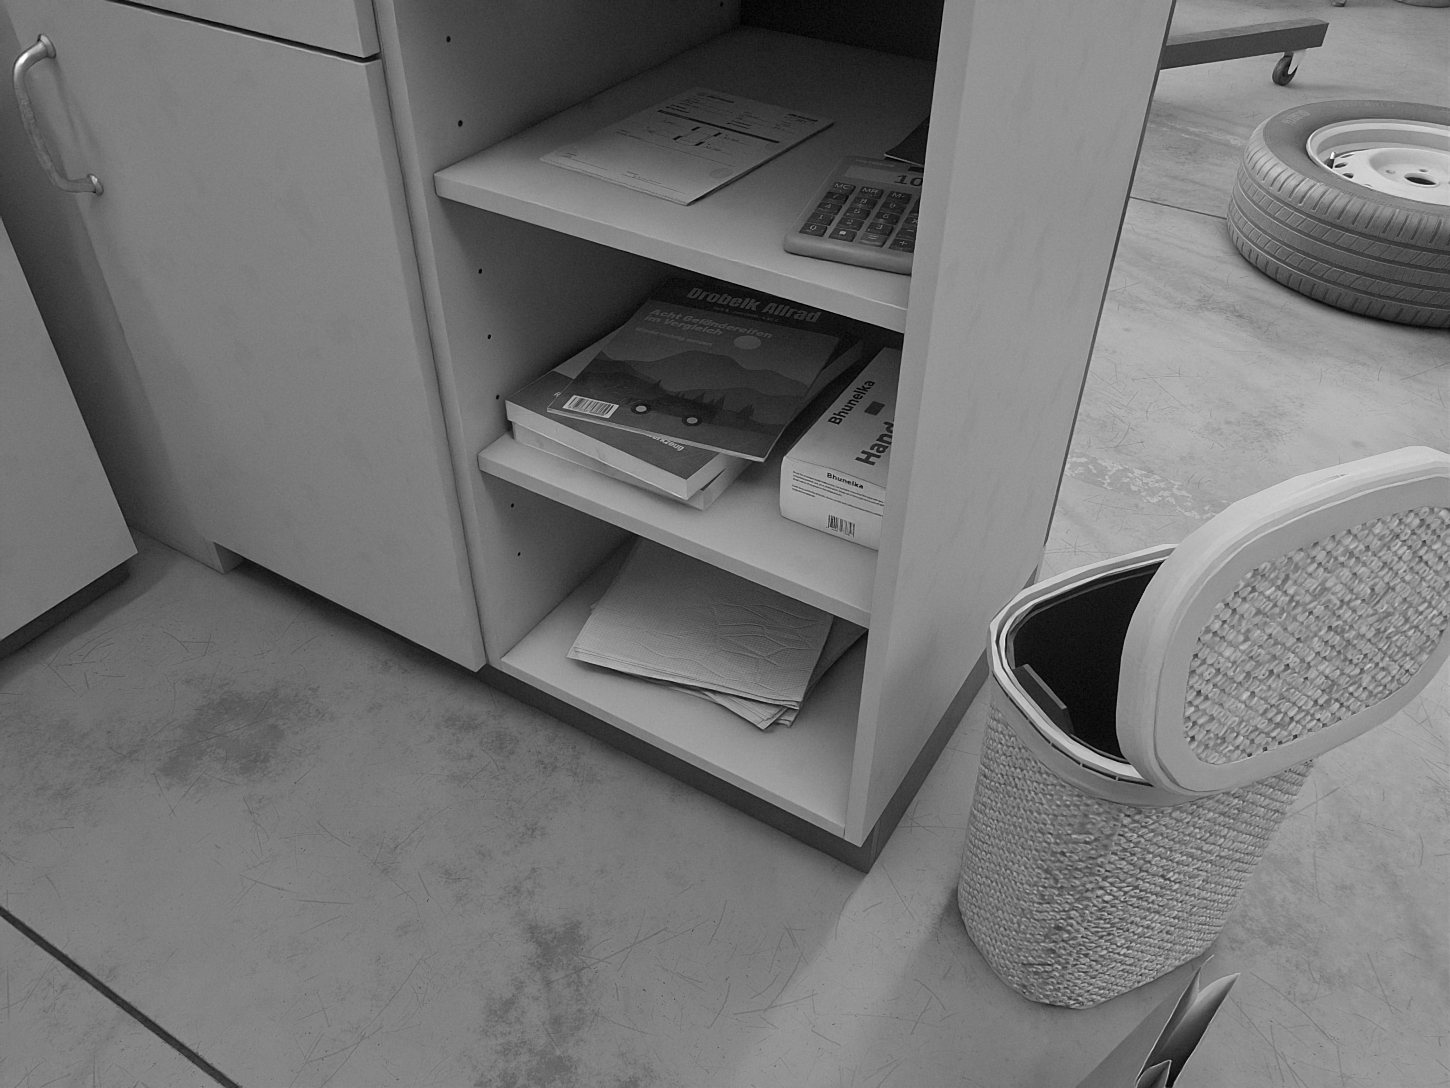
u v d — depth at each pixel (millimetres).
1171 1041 814
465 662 1262
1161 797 844
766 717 1178
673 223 858
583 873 1166
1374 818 1229
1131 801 849
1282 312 2070
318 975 1079
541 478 1068
